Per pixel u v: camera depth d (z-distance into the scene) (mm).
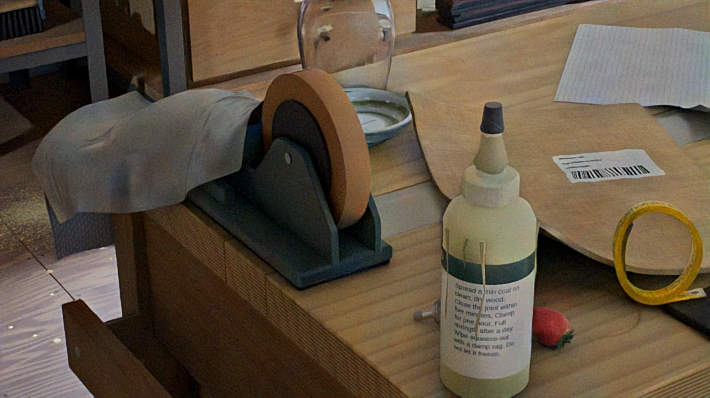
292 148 932
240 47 3061
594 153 1104
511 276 765
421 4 3460
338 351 876
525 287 775
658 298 890
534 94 1231
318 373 957
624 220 886
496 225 754
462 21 3386
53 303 2501
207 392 1245
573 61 1301
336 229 919
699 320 870
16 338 2395
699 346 855
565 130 1147
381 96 1179
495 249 755
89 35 2926
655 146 1116
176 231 1061
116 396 1129
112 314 2463
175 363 1251
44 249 2687
